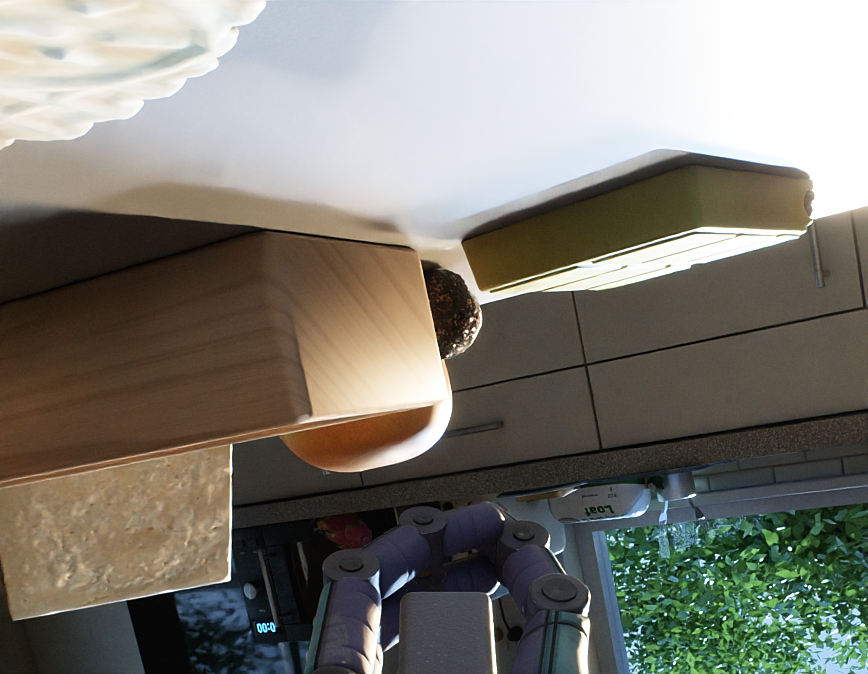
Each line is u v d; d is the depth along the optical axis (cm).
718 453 154.8
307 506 199.4
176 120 15.3
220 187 19.4
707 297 154.4
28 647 368.8
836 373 147.4
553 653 20.3
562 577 22.5
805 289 146.9
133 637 338.6
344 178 20.3
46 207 18.7
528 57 15.3
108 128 15.2
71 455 26.7
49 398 26.6
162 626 319.2
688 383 159.0
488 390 177.6
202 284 24.1
